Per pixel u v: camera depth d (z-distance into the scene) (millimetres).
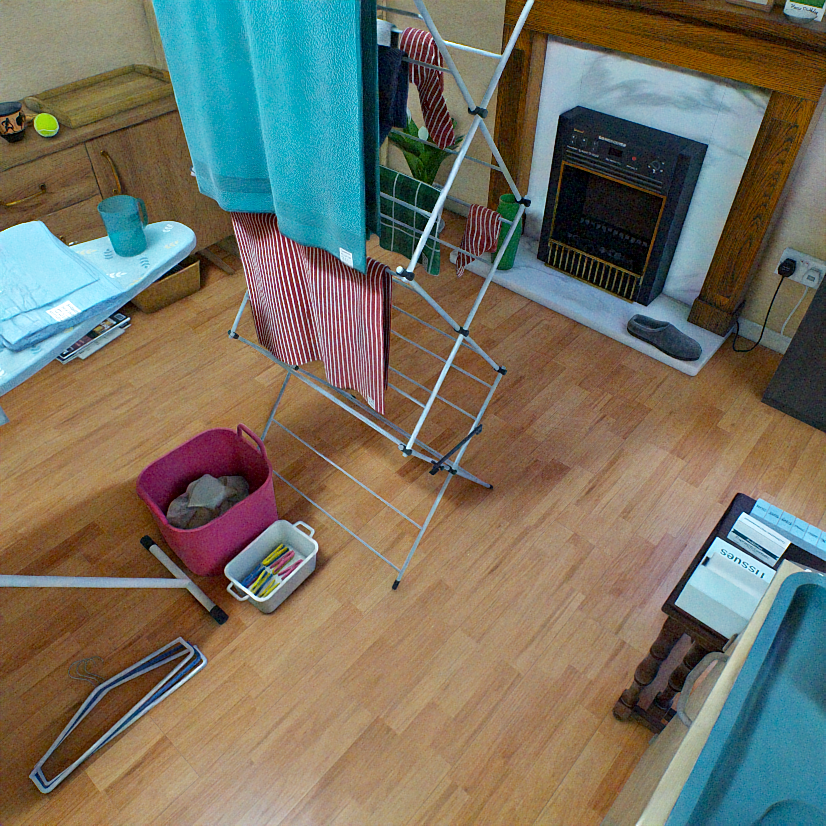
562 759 1389
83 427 2080
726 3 1792
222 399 2173
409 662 1544
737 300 2249
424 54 1055
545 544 1777
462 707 1469
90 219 2067
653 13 1908
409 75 1093
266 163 1140
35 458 1986
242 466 1841
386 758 1391
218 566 1673
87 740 1409
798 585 774
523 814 1314
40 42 2102
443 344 2378
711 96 2041
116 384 2224
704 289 2309
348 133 923
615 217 2490
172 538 1616
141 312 2513
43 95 2083
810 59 1728
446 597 1665
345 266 1188
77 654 1548
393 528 1813
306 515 1843
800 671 730
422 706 1471
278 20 890
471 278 2679
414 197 1360
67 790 1336
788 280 2208
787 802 634
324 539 1787
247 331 2429
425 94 1094
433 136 1129
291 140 1010
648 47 1997
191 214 2346
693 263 2389
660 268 2376
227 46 1006
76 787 1341
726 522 1216
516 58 2313
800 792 641
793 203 2066
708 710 706
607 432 2072
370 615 1629
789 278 2168
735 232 2122
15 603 1641
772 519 1194
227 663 1538
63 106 2046
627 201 2420
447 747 1408
